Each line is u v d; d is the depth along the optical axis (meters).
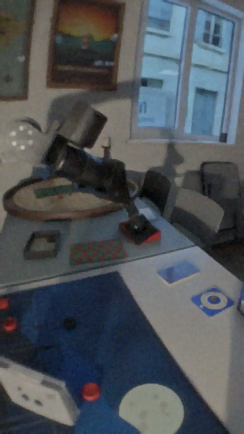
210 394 0.363
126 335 0.465
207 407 0.337
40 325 0.436
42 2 1.005
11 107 1.184
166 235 0.928
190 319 0.538
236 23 1.981
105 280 0.625
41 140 0.294
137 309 0.544
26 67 1.126
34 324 0.434
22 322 0.429
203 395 0.360
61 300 0.522
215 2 1.688
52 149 0.335
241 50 2.073
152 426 0.294
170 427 0.297
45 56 1.180
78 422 0.273
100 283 0.610
